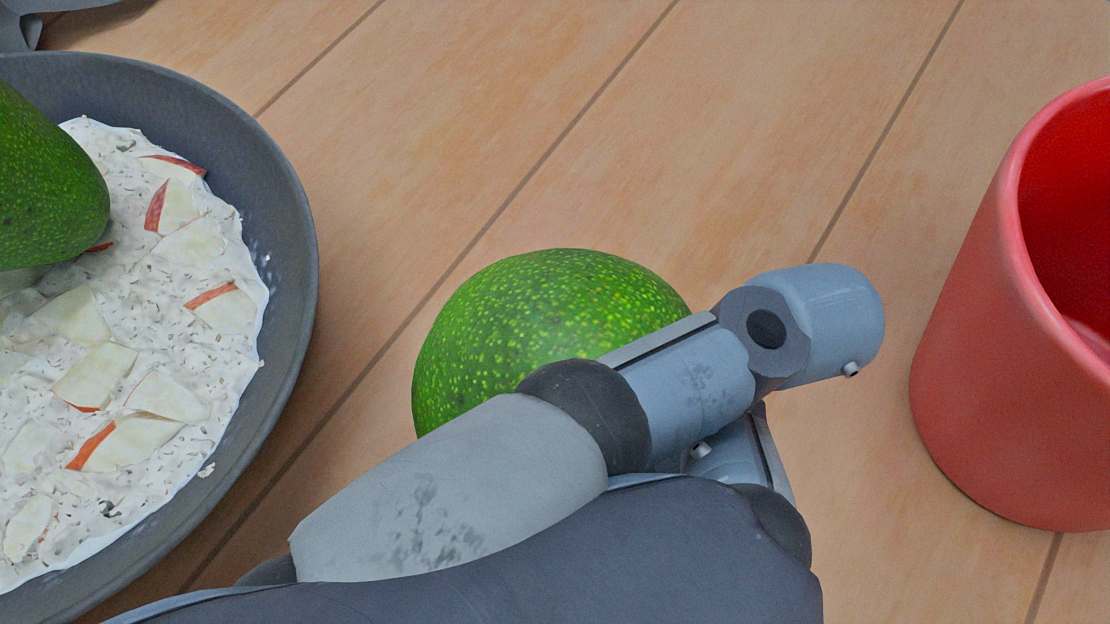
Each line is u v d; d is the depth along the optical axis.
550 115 0.320
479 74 0.329
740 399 0.108
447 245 0.289
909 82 0.333
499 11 0.346
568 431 0.091
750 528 0.087
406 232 0.292
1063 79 0.337
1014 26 0.351
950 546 0.244
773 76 0.333
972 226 0.208
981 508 0.249
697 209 0.300
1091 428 0.177
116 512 0.208
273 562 0.082
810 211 0.301
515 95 0.324
